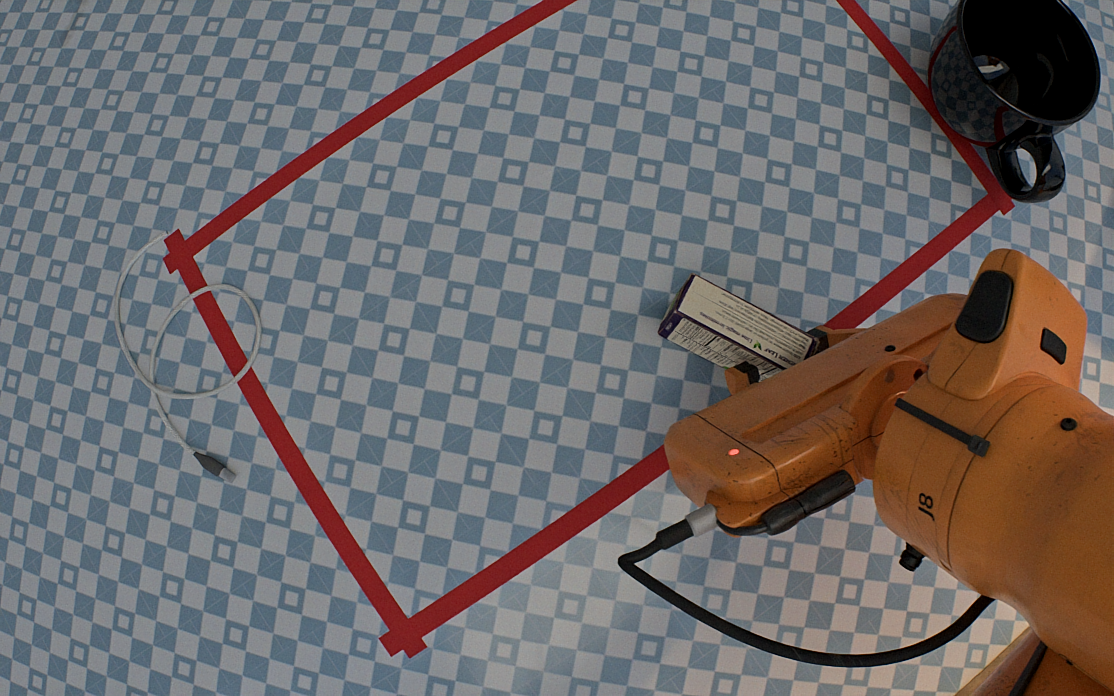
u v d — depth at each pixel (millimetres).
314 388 454
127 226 473
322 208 474
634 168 479
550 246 470
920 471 238
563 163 480
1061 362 245
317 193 476
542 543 439
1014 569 197
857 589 434
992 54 478
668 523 441
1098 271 470
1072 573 171
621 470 447
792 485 287
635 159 481
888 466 255
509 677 425
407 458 447
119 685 418
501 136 483
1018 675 224
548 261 468
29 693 415
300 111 487
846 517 442
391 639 428
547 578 435
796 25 500
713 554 438
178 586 431
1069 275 470
